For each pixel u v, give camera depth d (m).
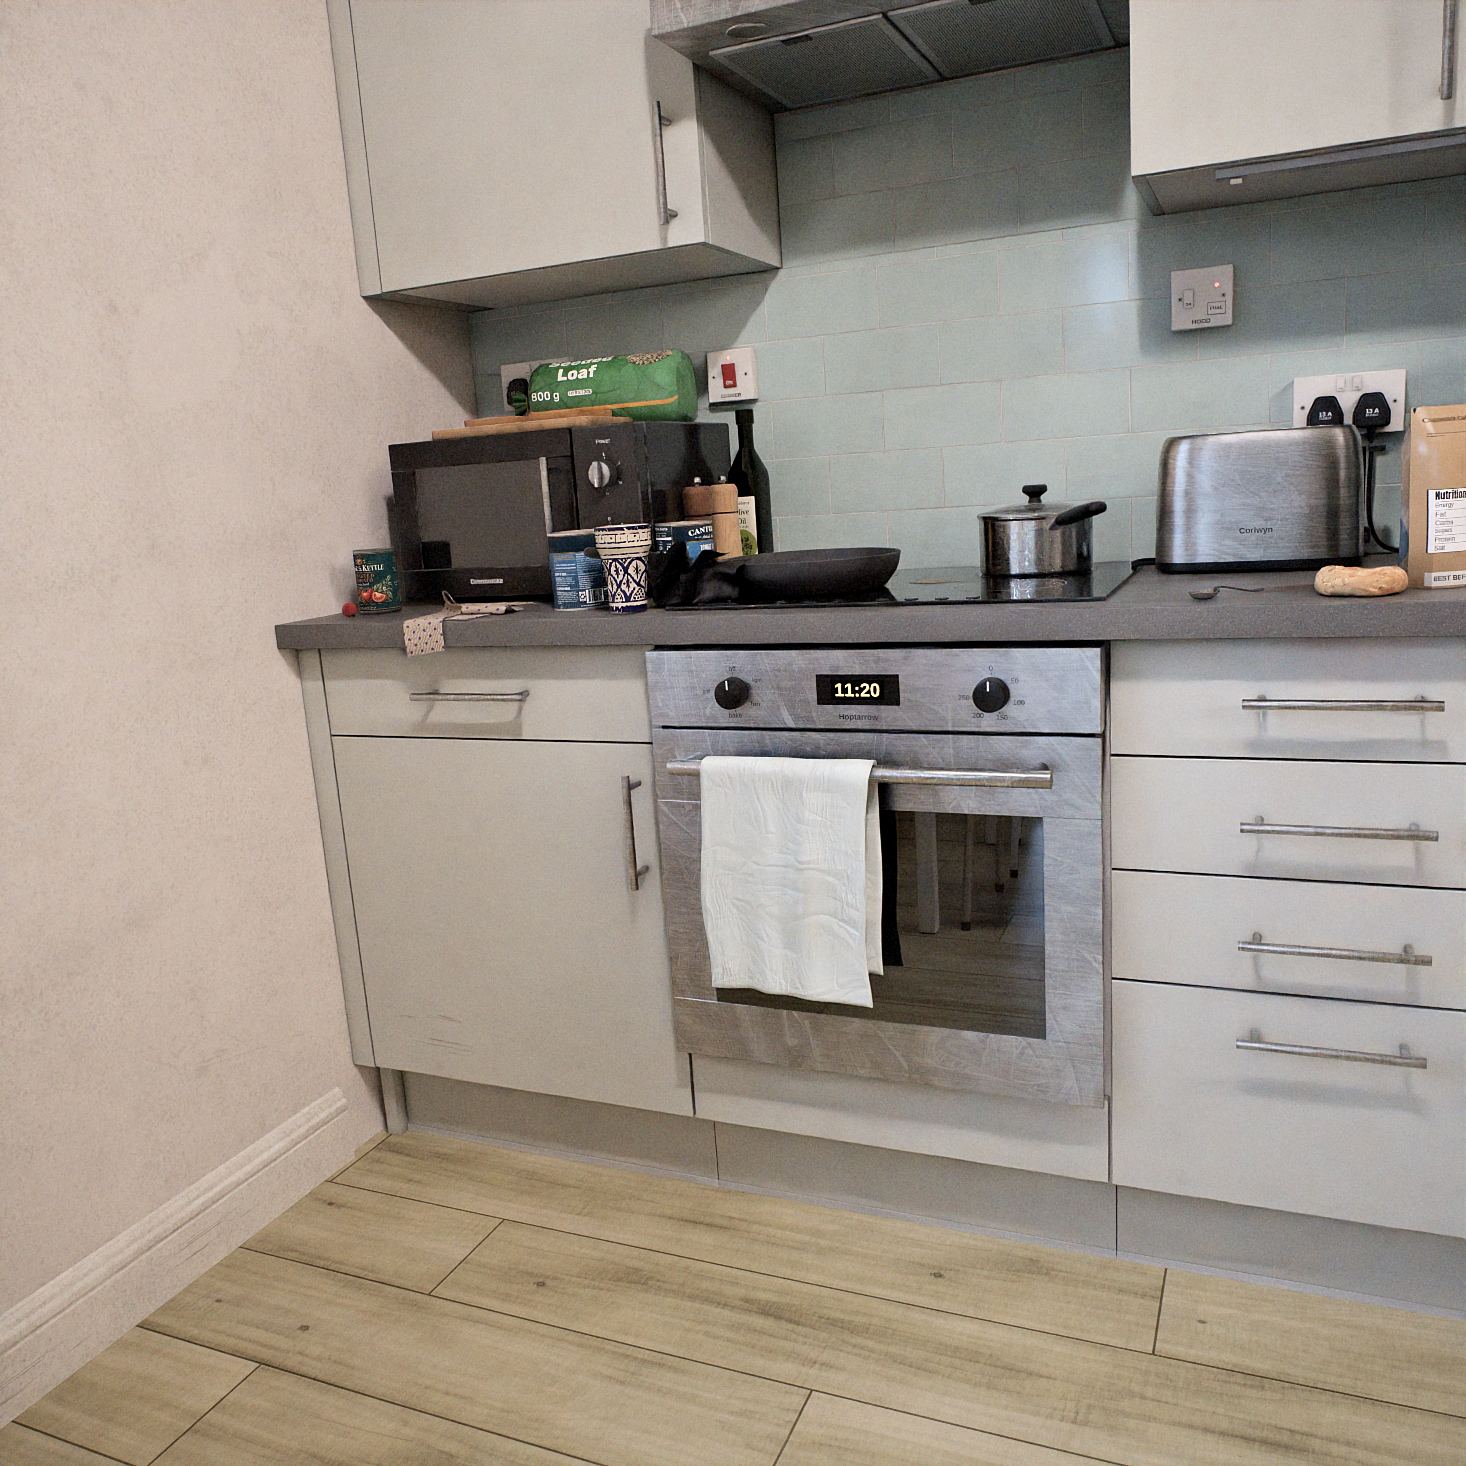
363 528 2.145
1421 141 1.501
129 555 1.710
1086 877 1.518
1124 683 1.493
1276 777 1.446
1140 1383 1.486
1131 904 1.545
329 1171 2.074
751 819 1.613
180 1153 1.809
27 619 1.572
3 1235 1.556
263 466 1.932
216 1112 1.870
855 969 1.597
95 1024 1.674
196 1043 1.833
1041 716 1.499
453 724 1.906
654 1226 1.873
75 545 1.633
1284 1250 1.624
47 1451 1.496
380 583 2.005
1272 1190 1.548
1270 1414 1.422
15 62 1.538
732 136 1.937
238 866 1.902
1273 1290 1.632
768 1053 1.753
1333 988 1.469
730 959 1.674
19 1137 1.574
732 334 2.194
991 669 1.512
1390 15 1.460
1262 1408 1.432
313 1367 1.615
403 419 2.236
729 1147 1.944
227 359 1.861
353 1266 1.825
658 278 2.157
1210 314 1.853
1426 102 1.464
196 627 1.819
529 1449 1.451
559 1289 1.740
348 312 2.099
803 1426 1.457
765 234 2.066
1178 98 1.568
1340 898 1.445
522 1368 1.587
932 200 2.011
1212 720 1.461
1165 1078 1.574
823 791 1.567
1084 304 1.953
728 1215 1.888
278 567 1.965
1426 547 1.402
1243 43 1.527
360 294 2.121
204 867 1.841
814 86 1.930
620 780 1.807
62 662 1.619
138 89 1.705
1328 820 1.433
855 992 1.604
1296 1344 1.530
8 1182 1.561
